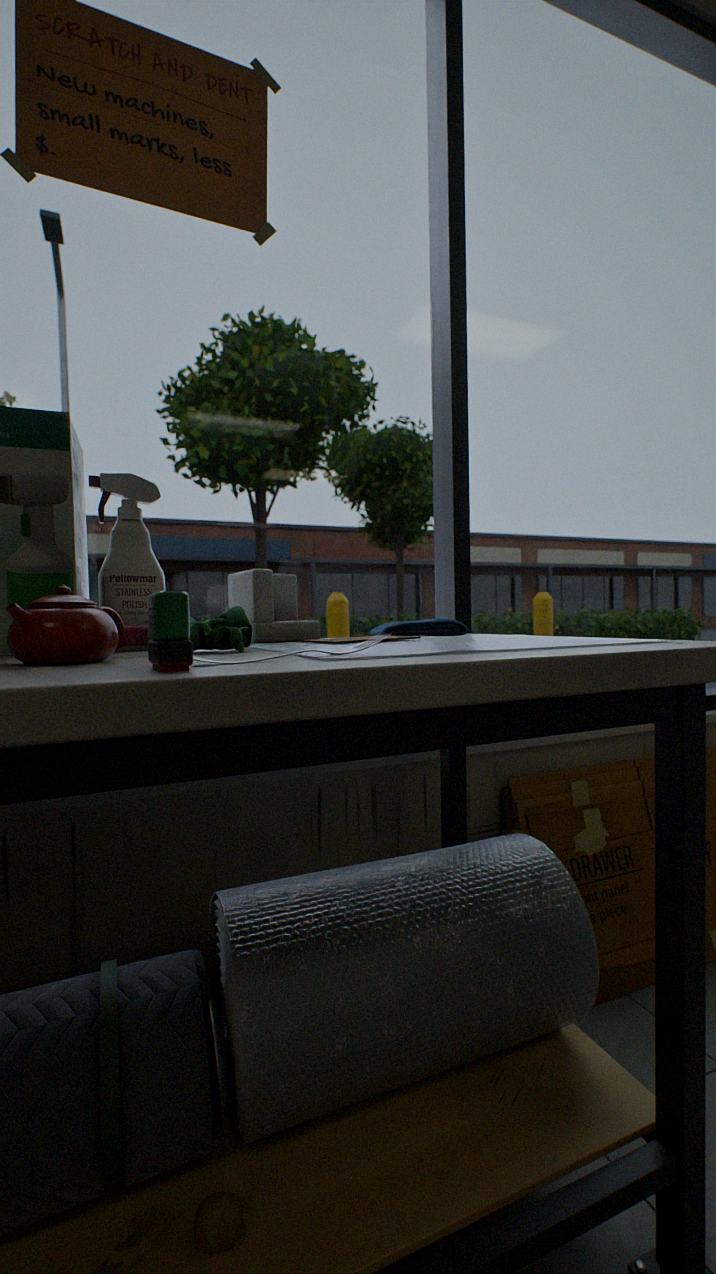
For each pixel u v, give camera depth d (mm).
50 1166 556
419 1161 664
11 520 702
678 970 667
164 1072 612
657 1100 700
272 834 1125
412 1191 629
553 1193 636
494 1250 580
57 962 983
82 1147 568
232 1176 651
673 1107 679
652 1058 1063
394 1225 595
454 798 1133
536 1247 593
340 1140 693
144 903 1036
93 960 1005
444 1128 706
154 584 857
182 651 434
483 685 484
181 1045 630
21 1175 546
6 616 703
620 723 620
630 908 1308
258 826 1114
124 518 845
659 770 681
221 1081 767
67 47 1002
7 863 951
